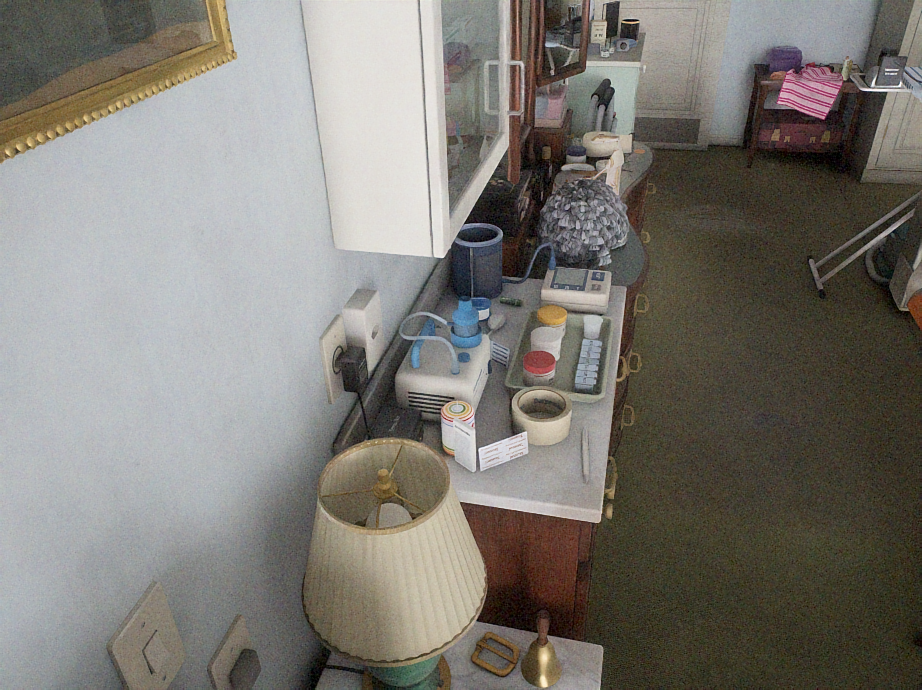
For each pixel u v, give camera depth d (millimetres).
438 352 1276
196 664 829
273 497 971
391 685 1015
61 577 607
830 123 4395
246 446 885
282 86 880
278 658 1043
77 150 575
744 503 2211
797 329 3010
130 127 630
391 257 1341
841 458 2364
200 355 768
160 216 681
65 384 587
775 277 3384
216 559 845
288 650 1075
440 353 1273
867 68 4440
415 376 1221
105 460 643
